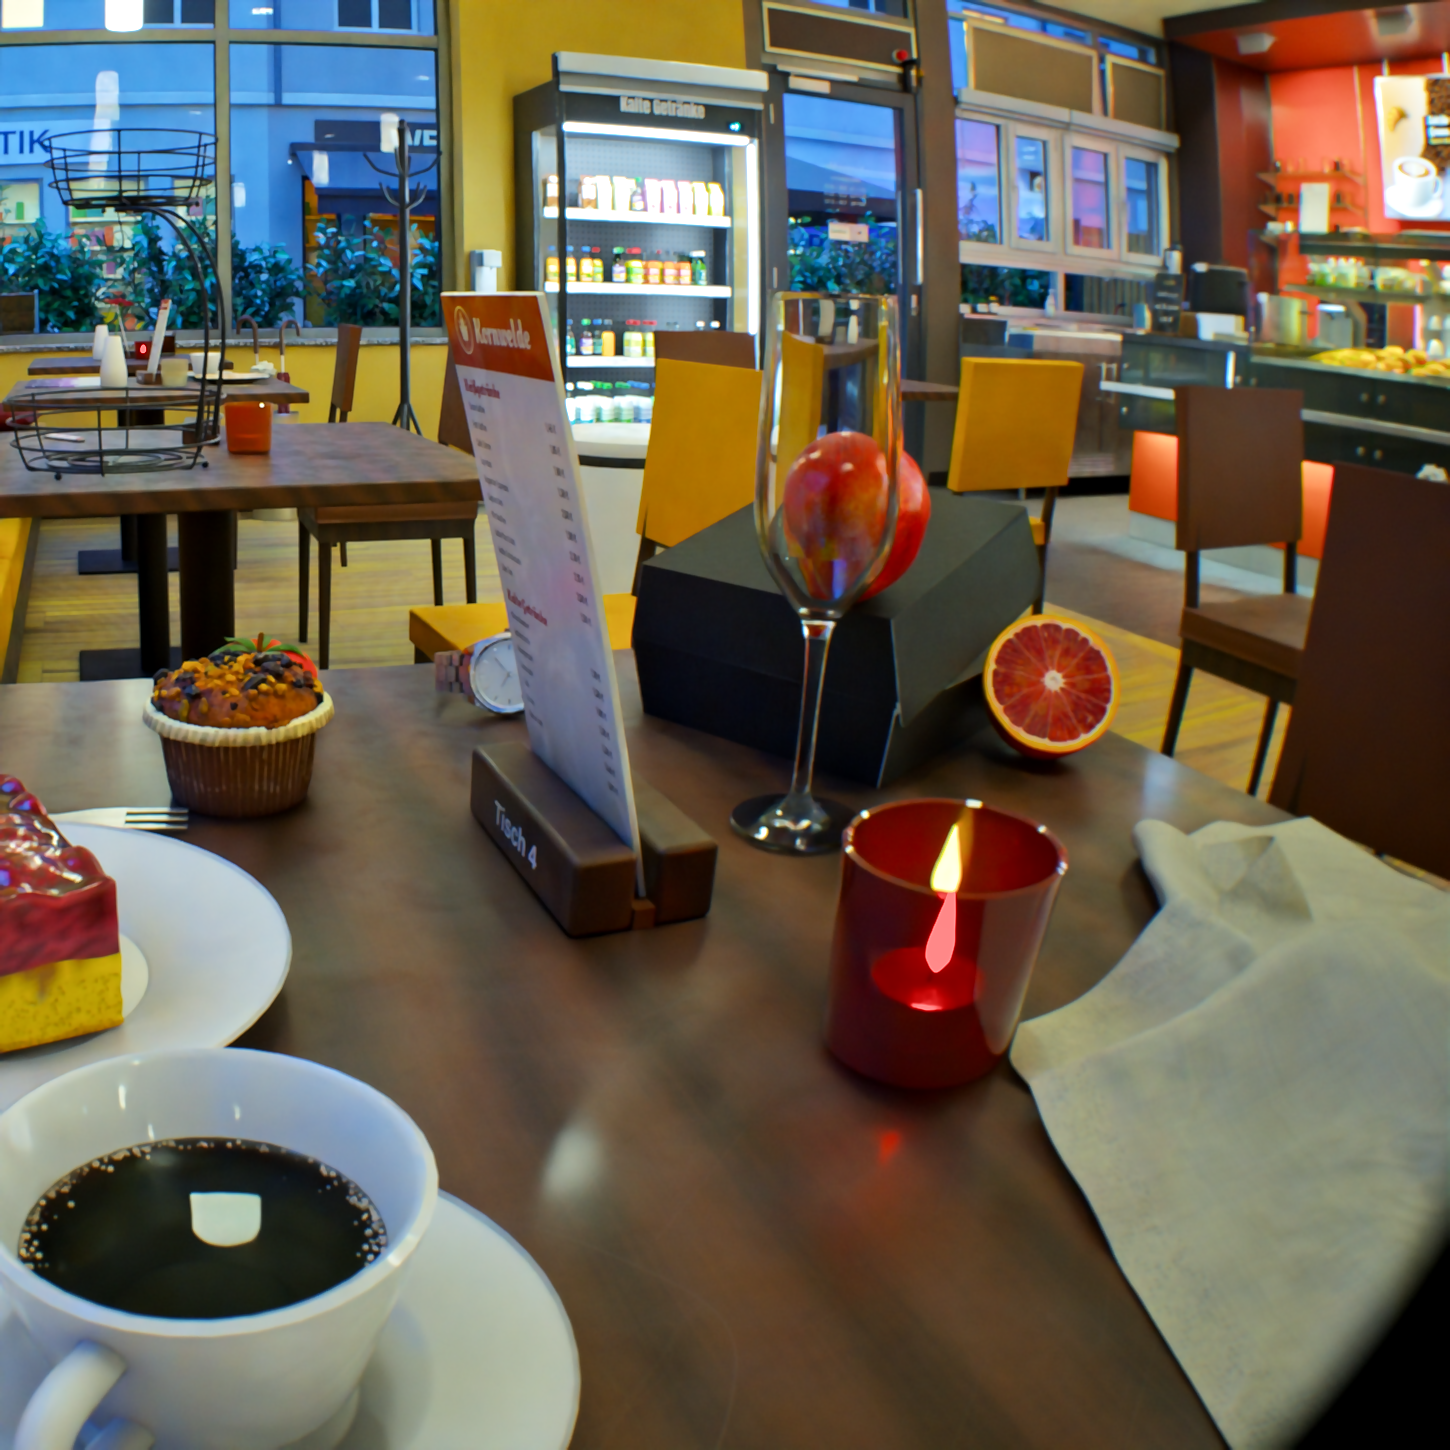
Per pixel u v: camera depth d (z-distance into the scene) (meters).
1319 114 5.490
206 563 1.765
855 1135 0.274
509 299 0.396
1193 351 4.126
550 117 5.175
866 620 0.501
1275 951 0.258
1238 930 0.287
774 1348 0.203
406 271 5.361
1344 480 0.735
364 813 0.517
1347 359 3.627
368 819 0.510
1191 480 1.790
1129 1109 0.245
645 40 5.678
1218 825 0.397
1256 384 3.766
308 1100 0.223
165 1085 0.228
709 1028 0.337
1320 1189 0.186
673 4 5.670
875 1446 0.168
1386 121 4.825
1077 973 0.330
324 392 5.717
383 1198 0.203
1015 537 0.553
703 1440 0.181
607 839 0.411
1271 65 5.672
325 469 1.570
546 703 0.471
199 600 1.774
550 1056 0.331
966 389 2.482
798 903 0.410
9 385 5.502
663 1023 0.343
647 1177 0.271
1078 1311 0.187
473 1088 0.318
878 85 5.900
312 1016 0.360
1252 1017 0.246
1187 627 1.797
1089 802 0.461
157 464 1.564
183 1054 0.230
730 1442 0.179
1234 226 6.004
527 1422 0.179
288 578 4.371
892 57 5.892
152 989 0.364
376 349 5.721
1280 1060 0.233
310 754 0.526
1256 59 5.636
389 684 0.695
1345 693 0.718
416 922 0.419
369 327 5.882
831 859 0.442
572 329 5.720
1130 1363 0.166
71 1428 0.142
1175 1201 0.208
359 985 0.378
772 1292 0.221
